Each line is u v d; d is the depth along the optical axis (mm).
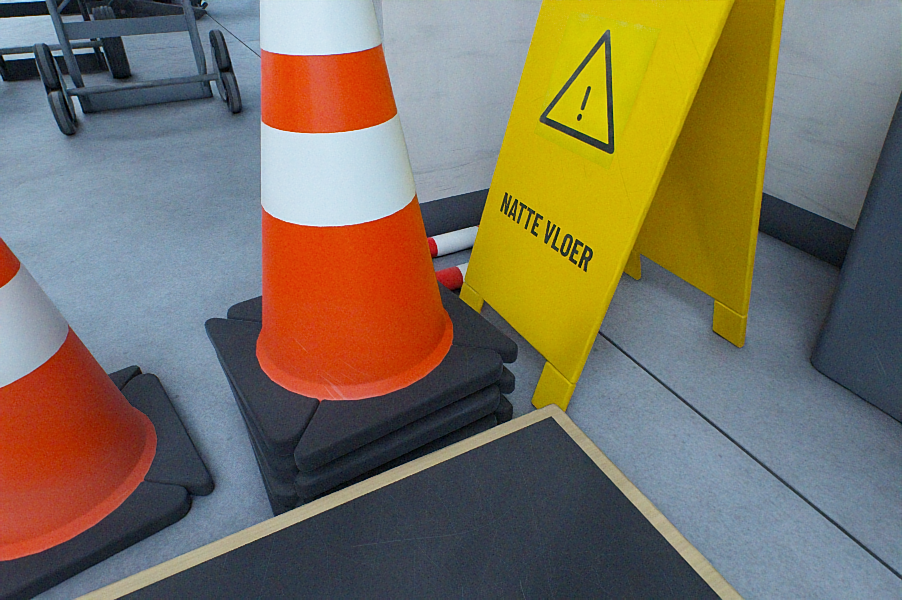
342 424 562
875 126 975
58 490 586
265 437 553
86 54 2394
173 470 673
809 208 1113
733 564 598
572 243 712
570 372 721
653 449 726
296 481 558
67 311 979
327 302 553
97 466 614
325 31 459
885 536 625
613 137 652
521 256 798
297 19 454
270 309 594
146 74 2404
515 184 805
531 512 510
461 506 515
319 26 456
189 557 478
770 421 765
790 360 869
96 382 624
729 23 623
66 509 596
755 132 664
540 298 766
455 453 569
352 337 569
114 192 1394
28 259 1126
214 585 455
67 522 600
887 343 743
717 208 780
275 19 460
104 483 623
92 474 610
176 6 3537
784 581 583
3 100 2076
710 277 866
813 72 1040
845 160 1032
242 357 647
